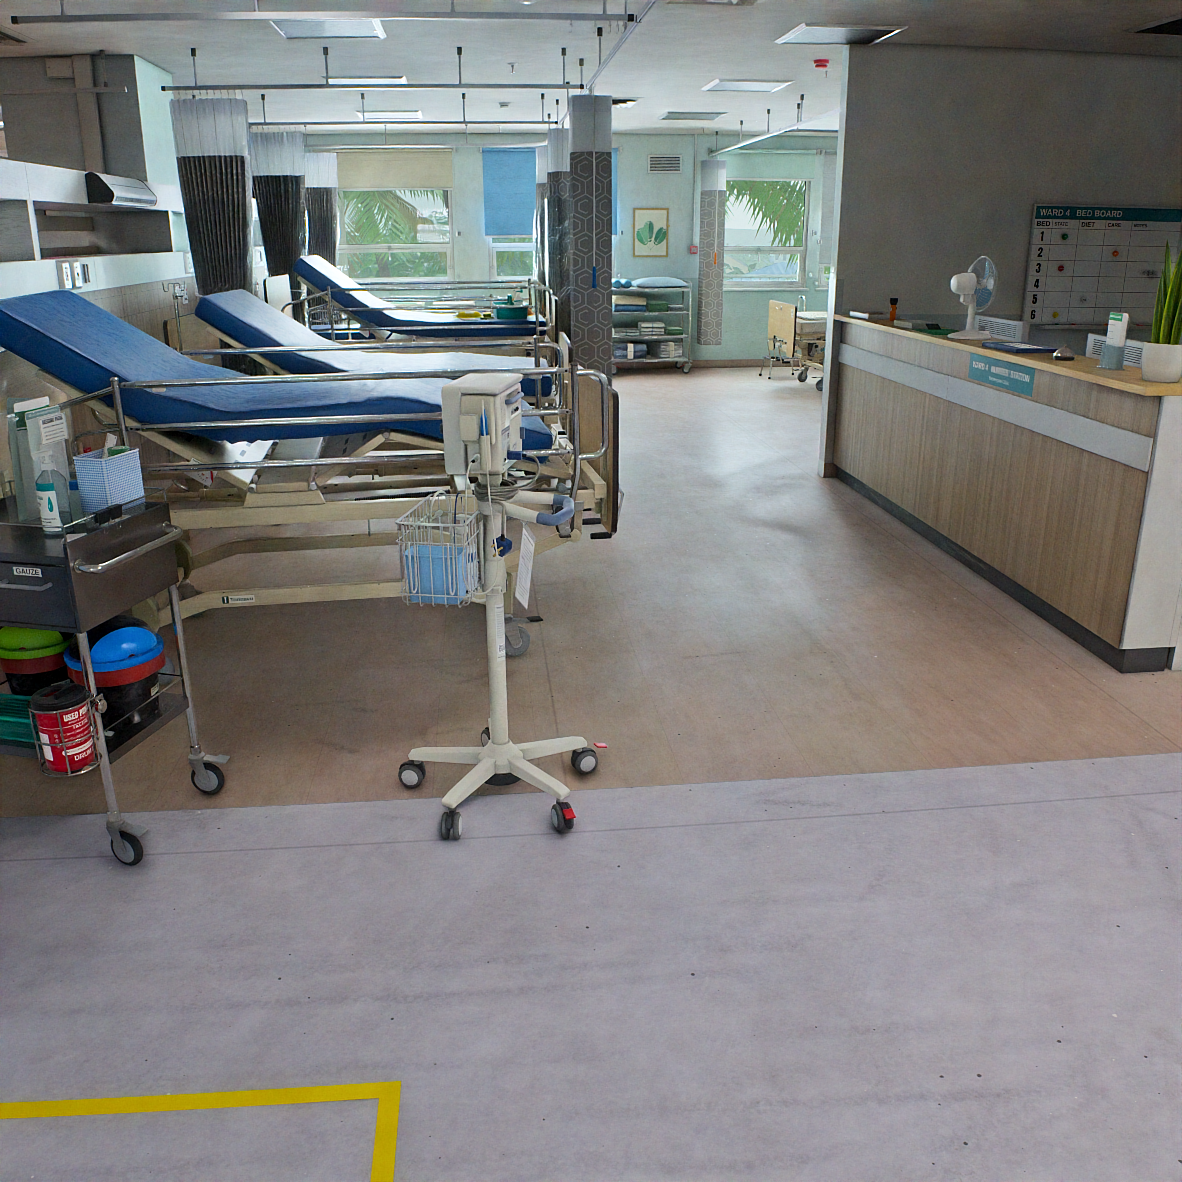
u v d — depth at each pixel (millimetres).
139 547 2601
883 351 6025
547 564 5201
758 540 5593
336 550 5449
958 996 2229
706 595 4747
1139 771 3163
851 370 6566
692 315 12587
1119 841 2796
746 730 3457
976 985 2262
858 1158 1831
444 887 2627
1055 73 6321
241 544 4407
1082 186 6566
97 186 5037
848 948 2390
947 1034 2121
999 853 2752
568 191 8434
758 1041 2112
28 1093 1965
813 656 4058
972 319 5122
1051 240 6645
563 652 4109
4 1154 1825
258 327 5533
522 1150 1856
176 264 6565
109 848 2787
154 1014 2182
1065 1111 1920
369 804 3014
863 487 6526
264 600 3799
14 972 2301
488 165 11758
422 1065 2053
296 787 3106
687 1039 2120
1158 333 3637
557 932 2455
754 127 11141
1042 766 3203
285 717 3560
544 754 3088
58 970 2311
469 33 5893
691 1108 1947
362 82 7648
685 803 3015
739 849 2786
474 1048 2098
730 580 4951
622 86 8069
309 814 2960
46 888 2609
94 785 3111
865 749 3322
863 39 6004
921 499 5582
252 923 2484
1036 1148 1840
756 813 2959
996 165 6470
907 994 2239
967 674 3882
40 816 2939
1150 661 3874
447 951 2389
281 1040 2115
